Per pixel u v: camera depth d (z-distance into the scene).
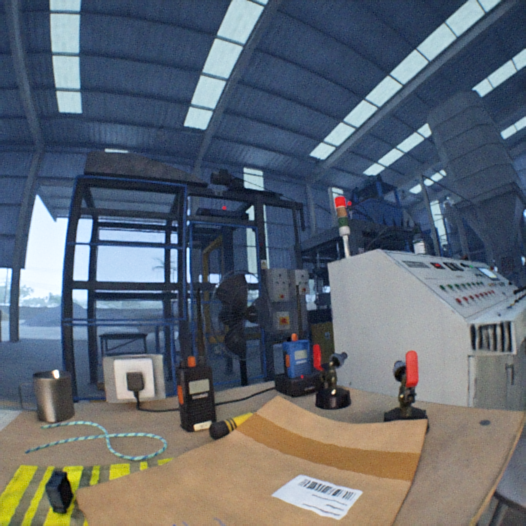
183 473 0.238
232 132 10.096
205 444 0.307
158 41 5.725
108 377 0.485
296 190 13.606
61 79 5.815
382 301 0.920
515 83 6.832
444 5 4.613
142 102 7.795
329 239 4.240
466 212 6.979
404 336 0.822
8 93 5.321
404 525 0.132
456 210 6.918
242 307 1.166
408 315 0.817
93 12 4.192
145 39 5.553
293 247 5.154
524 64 5.787
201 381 0.401
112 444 0.297
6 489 0.129
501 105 8.236
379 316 0.927
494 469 0.156
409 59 6.865
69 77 5.870
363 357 0.975
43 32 4.112
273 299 2.908
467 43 5.256
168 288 2.522
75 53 5.145
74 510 0.141
